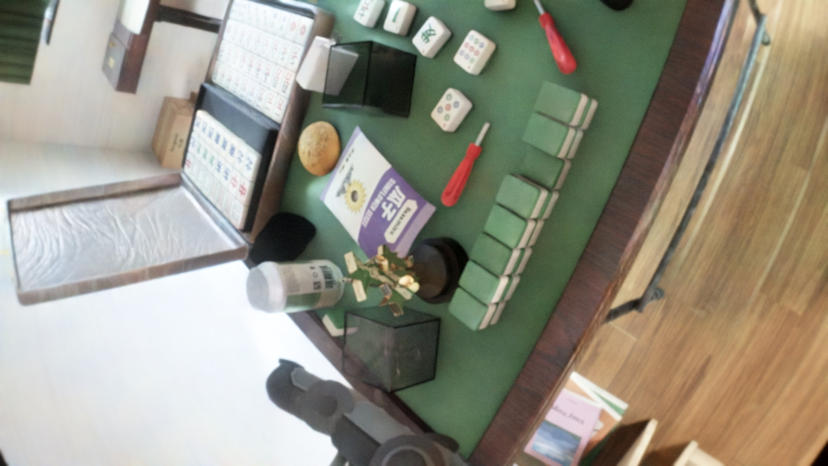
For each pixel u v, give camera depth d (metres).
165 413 1.003
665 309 1.106
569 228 0.492
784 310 0.907
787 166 0.932
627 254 0.442
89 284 0.640
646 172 0.432
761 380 0.919
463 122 0.586
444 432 0.575
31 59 1.728
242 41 0.888
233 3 0.938
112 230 0.802
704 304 1.043
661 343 1.102
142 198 0.923
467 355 0.562
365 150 0.665
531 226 0.490
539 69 0.525
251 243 0.875
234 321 1.438
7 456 0.621
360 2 0.723
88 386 0.959
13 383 0.826
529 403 0.491
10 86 1.776
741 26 1.009
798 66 0.913
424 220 0.599
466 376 0.561
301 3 0.764
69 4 1.829
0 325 0.955
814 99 0.887
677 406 1.051
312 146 0.715
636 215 0.436
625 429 1.132
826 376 0.798
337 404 0.155
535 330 0.508
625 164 0.446
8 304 1.038
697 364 1.035
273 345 1.404
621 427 1.140
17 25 1.613
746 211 0.994
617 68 0.467
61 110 1.997
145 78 2.222
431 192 0.613
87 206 0.852
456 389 0.568
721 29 0.389
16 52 1.665
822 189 0.869
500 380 0.531
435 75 0.620
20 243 0.694
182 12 2.109
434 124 0.617
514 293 0.529
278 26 0.809
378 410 0.156
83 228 0.785
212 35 2.357
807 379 0.834
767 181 0.964
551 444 1.191
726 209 1.027
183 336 1.281
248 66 0.864
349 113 0.722
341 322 0.658
